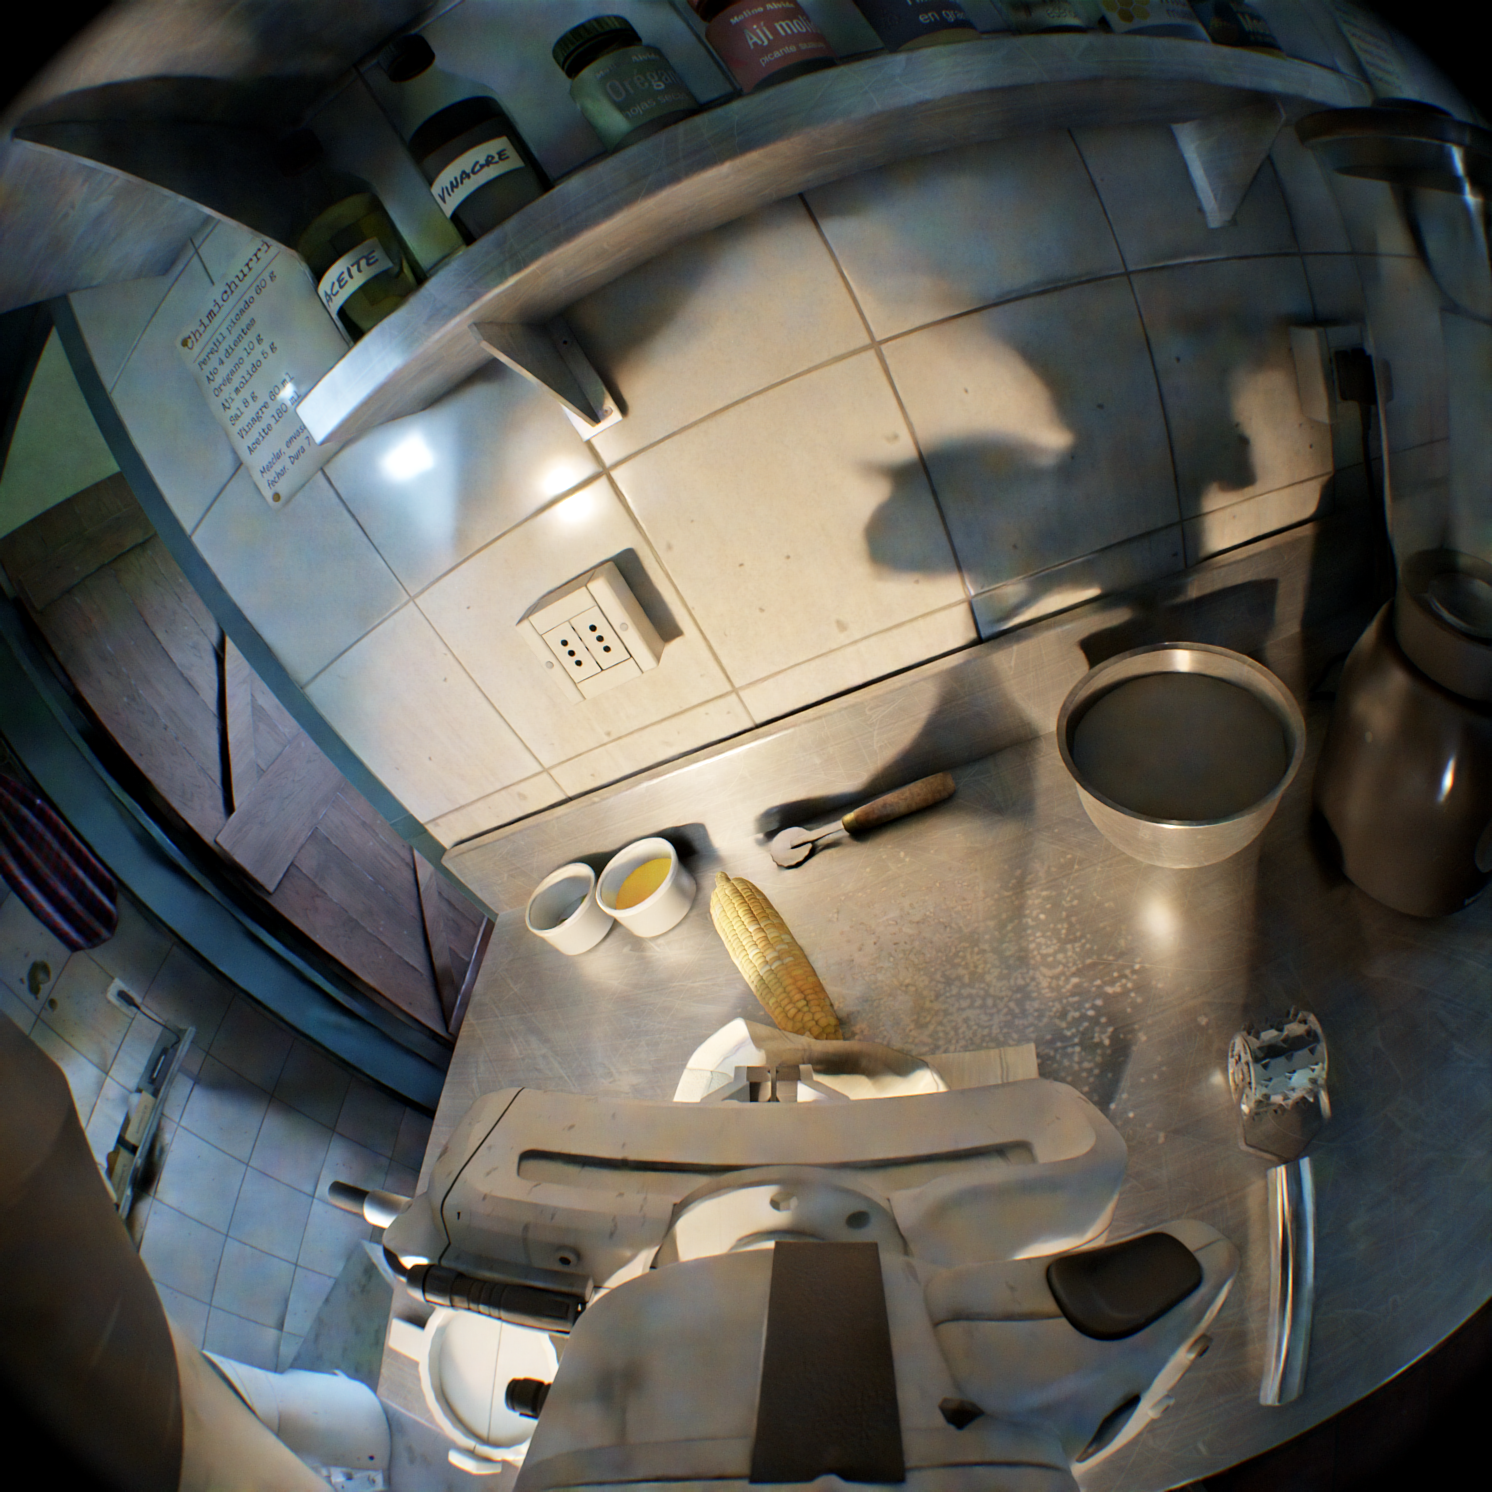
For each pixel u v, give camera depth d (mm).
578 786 563
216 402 306
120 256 151
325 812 1384
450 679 490
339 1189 114
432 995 1507
